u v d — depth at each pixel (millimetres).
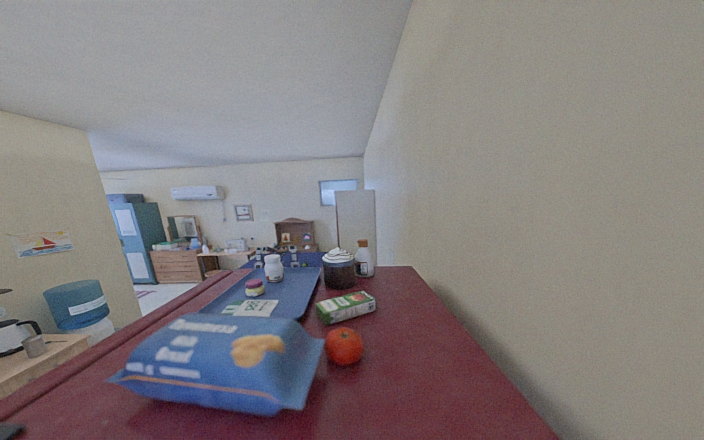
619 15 195
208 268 4166
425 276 780
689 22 156
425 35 649
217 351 238
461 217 498
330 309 409
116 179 4142
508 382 270
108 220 2000
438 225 634
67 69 1031
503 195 357
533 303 309
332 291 551
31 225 1519
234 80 1189
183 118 1691
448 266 583
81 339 1385
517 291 338
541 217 287
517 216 329
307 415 240
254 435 222
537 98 283
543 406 302
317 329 396
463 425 223
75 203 1768
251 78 1177
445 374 286
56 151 1672
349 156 3655
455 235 532
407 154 924
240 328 275
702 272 157
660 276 178
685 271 165
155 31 828
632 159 192
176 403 262
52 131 1656
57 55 934
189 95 1333
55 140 1670
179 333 270
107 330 1693
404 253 1086
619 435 214
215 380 227
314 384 280
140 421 242
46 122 1626
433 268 695
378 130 1741
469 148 449
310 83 1256
